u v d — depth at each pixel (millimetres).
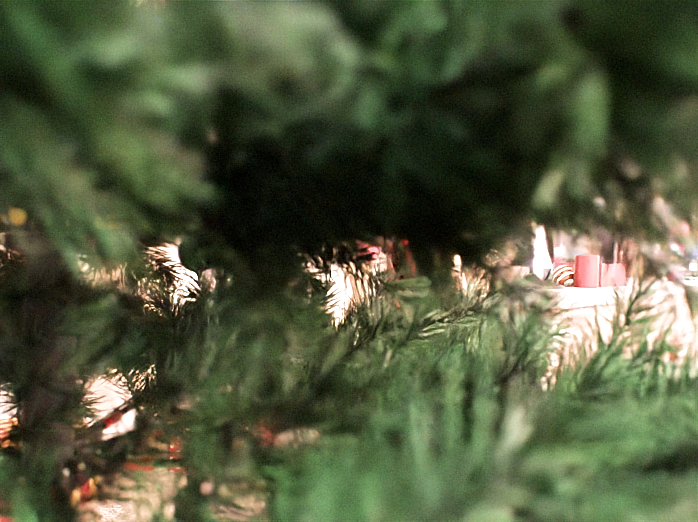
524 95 119
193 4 107
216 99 134
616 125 103
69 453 344
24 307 331
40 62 69
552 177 94
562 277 1502
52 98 85
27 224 289
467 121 125
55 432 331
